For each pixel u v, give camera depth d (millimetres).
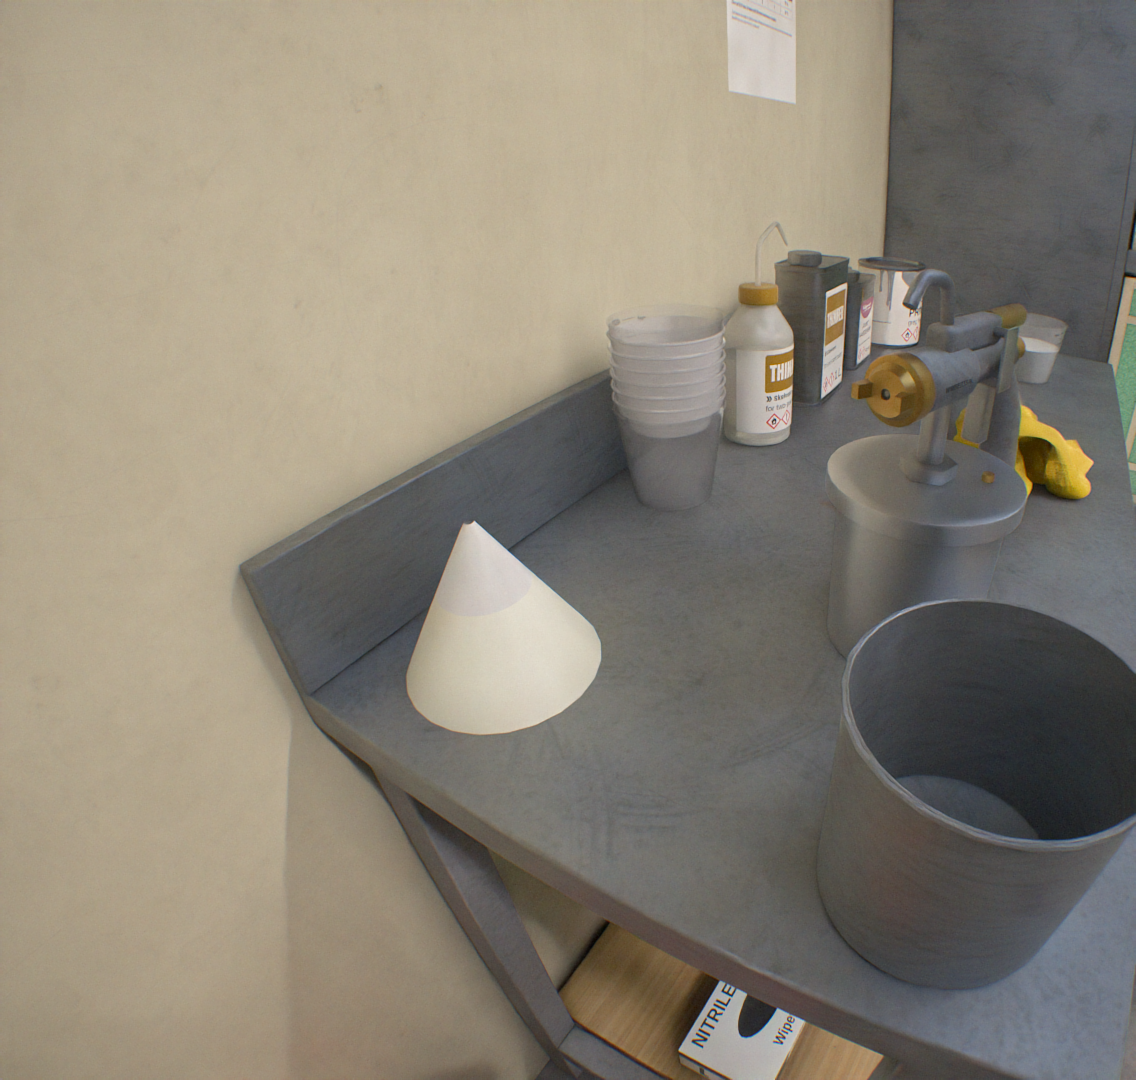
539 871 312
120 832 296
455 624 366
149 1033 313
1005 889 182
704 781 336
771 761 346
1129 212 1063
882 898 218
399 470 440
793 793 327
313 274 342
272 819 396
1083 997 219
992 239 1233
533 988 670
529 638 377
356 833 470
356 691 395
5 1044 225
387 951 523
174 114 242
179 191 259
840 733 234
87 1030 273
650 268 640
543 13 421
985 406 378
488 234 451
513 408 526
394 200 374
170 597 311
